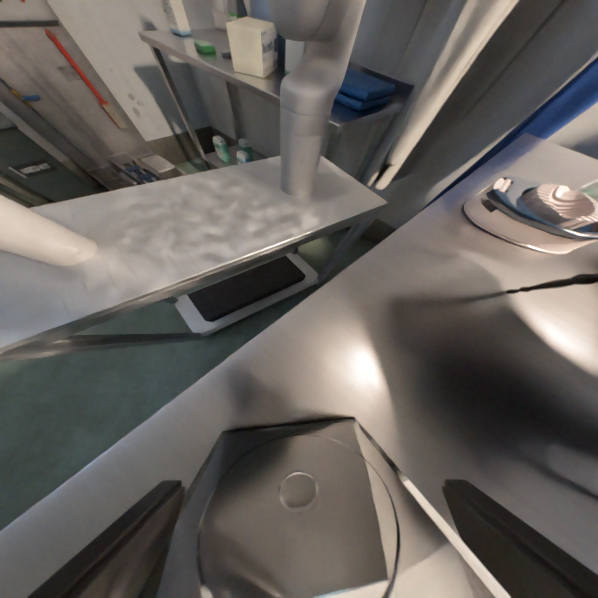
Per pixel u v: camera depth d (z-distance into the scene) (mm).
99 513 71
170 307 1092
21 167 979
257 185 435
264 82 701
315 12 180
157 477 77
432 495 83
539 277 151
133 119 1286
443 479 86
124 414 849
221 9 882
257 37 619
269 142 1349
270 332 109
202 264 325
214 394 92
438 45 592
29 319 258
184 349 997
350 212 425
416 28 593
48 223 253
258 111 1200
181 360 972
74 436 799
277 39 703
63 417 823
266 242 361
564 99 324
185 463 80
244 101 1206
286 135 306
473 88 495
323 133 307
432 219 171
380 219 1277
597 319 138
